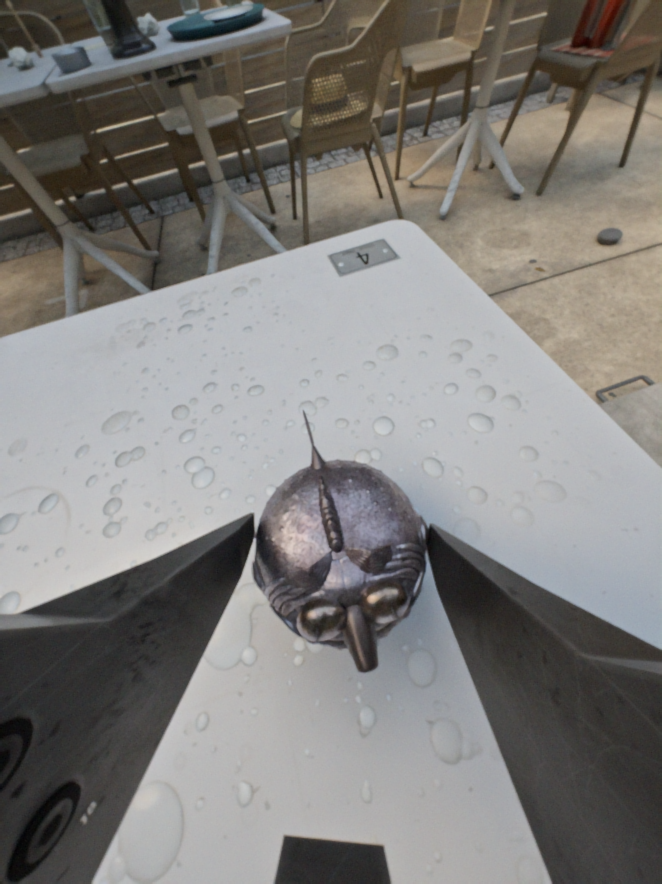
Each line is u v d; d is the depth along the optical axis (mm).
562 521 129
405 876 87
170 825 97
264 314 219
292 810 96
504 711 59
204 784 101
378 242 247
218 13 890
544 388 162
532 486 138
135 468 166
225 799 99
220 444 168
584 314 1156
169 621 59
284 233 1701
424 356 182
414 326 196
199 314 228
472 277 1336
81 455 174
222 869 92
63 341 230
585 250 1341
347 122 1150
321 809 95
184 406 184
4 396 207
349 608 77
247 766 102
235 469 159
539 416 155
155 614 55
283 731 106
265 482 153
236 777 101
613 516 128
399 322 200
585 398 157
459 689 106
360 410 169
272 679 113
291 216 1788
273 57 1754
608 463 139
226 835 95
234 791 100
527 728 53
